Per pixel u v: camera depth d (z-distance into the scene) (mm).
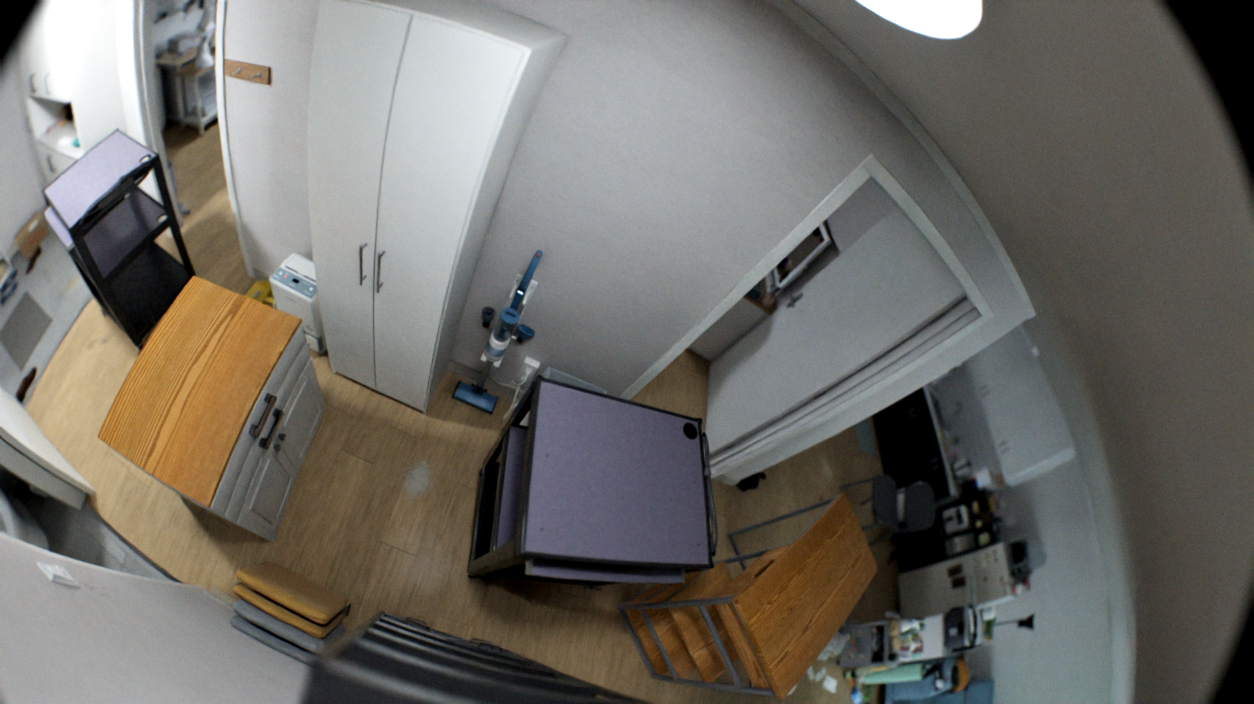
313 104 753
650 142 1112
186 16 1124
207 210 1864
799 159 1041
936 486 3333
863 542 1818
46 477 567
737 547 2629
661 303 1651
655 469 1347
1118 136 68
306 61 895
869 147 933
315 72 674
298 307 1634
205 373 981
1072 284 370
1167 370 119
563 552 1075
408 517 1834
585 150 1170
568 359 2062
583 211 1363
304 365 1419
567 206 1356
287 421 1381
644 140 1110
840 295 2165
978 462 3319
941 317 1459
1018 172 327
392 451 1944
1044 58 93
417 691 362
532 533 1062
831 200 1108
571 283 1651
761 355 2737
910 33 286
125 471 1087
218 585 1195
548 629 1877
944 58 264
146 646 382
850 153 971
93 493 900
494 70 698
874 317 1840
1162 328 111
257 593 1084
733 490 2889
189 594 931
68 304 1014
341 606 1354
